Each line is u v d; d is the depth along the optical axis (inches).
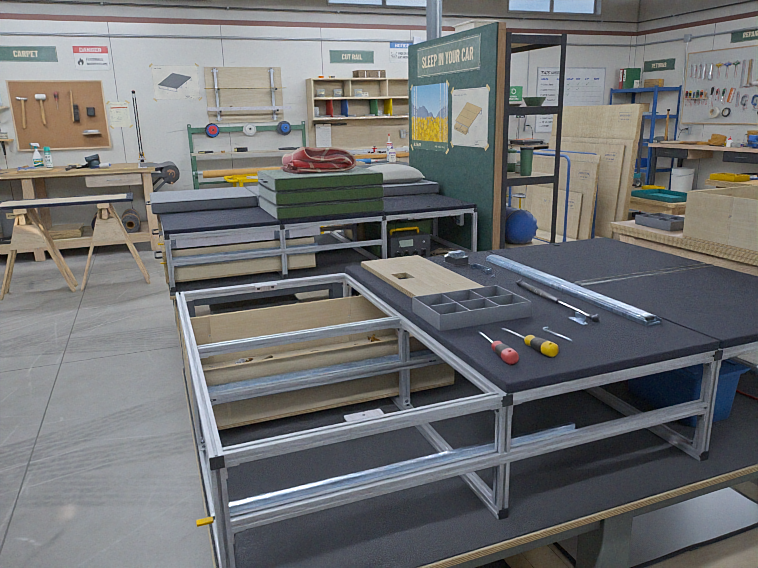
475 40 142.45
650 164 343.07
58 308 184.06
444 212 143.66
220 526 43.62
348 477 47.85
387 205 147.20
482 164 146.26
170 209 142.05
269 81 293.27
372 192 135.72
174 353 146.85
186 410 118.19
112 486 94.32
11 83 255.77
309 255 135.72
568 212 227.80
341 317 88.91
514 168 159.31
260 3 284.14
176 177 258.95
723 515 76.57
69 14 258.19
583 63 354.68
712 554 70.23
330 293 138.29
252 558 49.31
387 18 307.24
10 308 185.18
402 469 49.43
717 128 319.72
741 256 84.50
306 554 49.62
